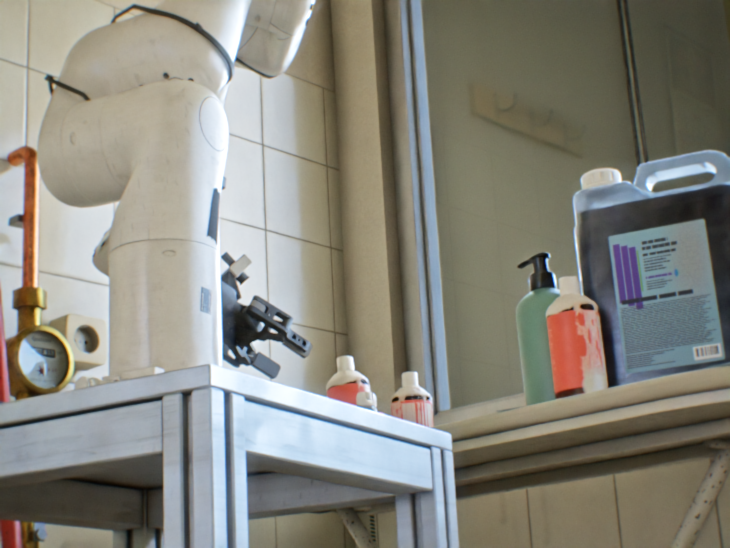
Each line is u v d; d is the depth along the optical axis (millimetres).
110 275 1122
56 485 1174
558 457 1481
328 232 2274
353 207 2291
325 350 2199
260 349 2092
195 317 1093
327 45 2392
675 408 1290
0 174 1814
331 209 2293
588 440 1439
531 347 1502
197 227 1117
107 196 1181
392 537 2091
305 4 1379
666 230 1475
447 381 2190
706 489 1448
